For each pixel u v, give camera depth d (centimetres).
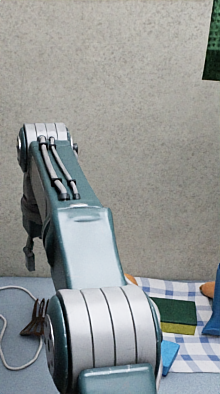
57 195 50.8
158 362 41.2
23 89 81.7
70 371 40.1
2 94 82.1
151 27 76.2
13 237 100.3
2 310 96.8
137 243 102.0
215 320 89.7
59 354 40.1
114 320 39.9
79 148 88.5
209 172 92.1
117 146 88.4
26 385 81.9
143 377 39.7
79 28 76.0
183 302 95.6
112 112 84.5
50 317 42.0
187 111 84.7
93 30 76.3
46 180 53.8
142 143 88.2
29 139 64.4
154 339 40.1
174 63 79.6
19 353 87.7
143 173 91.9
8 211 96.4
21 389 81.1
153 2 74.0
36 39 76.9
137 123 85.8
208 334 93.5
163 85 81.8
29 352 88.0
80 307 40.2
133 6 74.3
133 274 107.2
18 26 75.7
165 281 106.4
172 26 76.2
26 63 79.1
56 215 46.8
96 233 46.4
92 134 86.9
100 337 39.4
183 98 83.2
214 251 103.8
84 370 39.2
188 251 103.6
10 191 93.6
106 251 45.5
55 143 61.8
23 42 77.1
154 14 75.1
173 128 86.5
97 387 38.9
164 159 90.2
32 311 96.9
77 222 46.6
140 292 42.1
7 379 82.7
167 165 91.0
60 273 46.3
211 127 86.6
